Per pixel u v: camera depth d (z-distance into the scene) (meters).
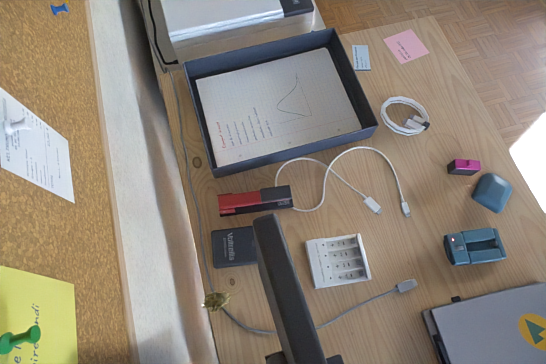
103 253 0.326
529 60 1.688
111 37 0.650
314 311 0.616
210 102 0.747
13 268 0.198
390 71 0.784
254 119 0.733
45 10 0.337
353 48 0.804
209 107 0.743
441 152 0.718
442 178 0.699
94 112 0.401
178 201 0.923
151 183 0.668
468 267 0.641
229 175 0.701
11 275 0.194
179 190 0.988
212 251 0.634
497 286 0.630
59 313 0.230
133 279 0.437
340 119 0.733
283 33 0.832
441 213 0.675
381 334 0.604
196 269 0.933
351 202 0.682
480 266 0.642
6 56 0.248
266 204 0.673
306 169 0.705
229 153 0.707
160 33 0.944
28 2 0.308
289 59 0.784
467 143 0.725
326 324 0.605
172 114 0.747
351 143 0.725
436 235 0.661
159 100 1.061
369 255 0.648
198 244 0.655
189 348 0.633
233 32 0.787
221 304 0.424
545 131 1.561
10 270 0.194
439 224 0.668
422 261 0.645
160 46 0.929
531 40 1.726
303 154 0.708
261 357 0.592
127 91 0.669
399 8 1.797
